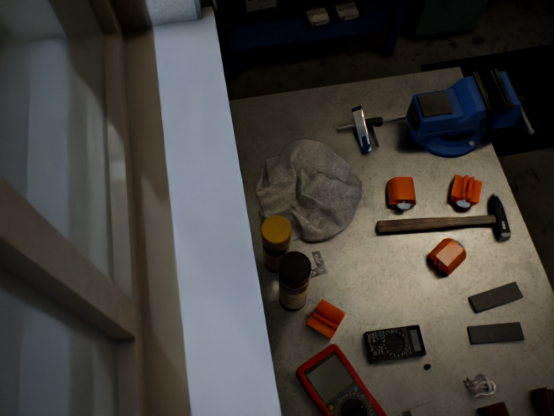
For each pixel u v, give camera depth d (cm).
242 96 255.3
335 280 121.4
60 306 53.1
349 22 249.4
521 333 114.7
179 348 75.4
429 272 122.0
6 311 41.6
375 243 125.2
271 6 248.3
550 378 111.6
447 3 246.6
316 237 124.1
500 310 118.0
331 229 126.3
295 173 130.9
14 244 39.3
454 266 119.4
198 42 100.1
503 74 128.4
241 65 263.6
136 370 69.6
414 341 113.1
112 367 67.3
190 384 73.2
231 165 88.4
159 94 94.9
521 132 244.5
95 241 68.9
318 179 130.4
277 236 104.3
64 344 52.5
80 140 69.6
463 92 127.7
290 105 142.8
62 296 51.2
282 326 116.9
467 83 127.3
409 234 126.1
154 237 82.9
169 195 86.0
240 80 259.5
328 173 133.2
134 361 70.1
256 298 78.4
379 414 104.8
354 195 130.5
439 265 121.0
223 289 79.1
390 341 113.2
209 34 101.0
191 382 73.3
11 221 39.4
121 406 67.7
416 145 136.9
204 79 96.3
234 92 256.4
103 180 78.1
